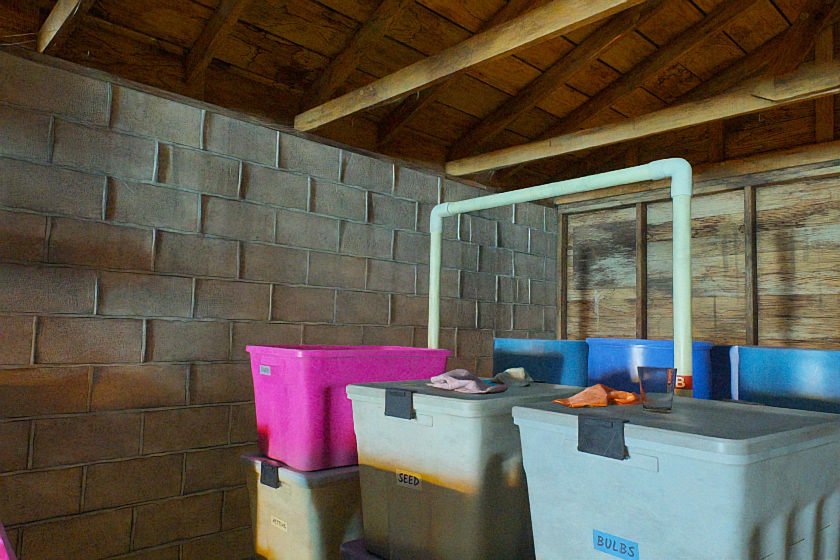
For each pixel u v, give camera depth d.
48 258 2.399
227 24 2.635
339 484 1.939
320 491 1.893
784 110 3.821
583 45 3.439
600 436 1.157
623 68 3.785
